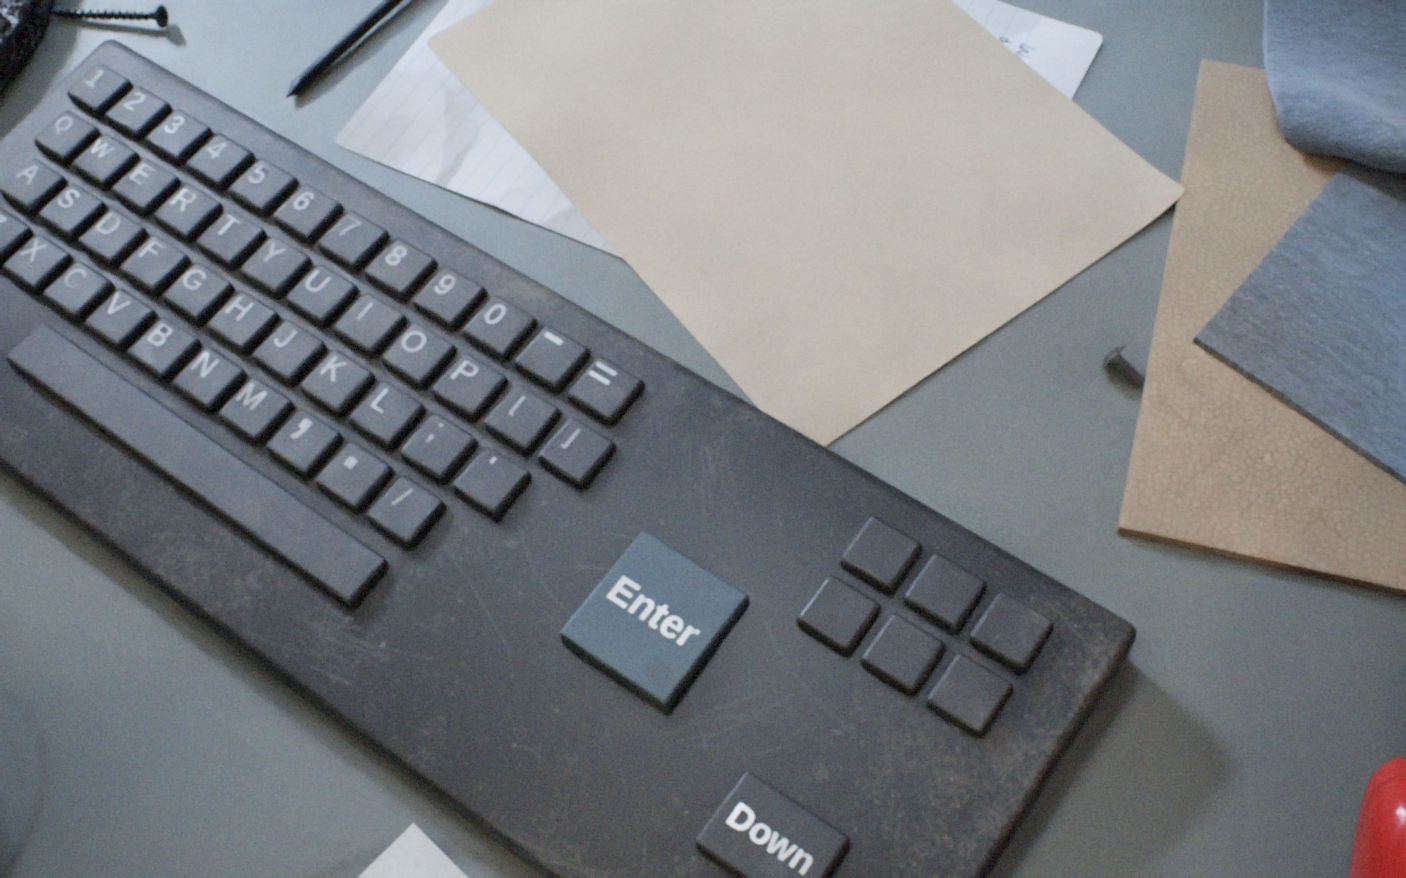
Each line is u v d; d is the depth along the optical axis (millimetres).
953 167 472
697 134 485
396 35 518
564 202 476
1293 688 383
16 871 380
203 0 533
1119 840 367
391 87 505
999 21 502
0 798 390
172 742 395
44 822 386
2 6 517
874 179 472
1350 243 442
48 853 382
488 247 469
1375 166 446
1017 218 461
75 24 532
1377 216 446
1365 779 370
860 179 472
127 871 378
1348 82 469
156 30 527
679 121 488
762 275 456
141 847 381
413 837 375
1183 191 458
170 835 382
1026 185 467
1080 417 426
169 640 410
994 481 418
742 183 474
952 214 463
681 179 477
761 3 512
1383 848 287
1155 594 398
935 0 507
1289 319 430
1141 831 367
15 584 421
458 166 486
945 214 463
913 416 430
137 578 420
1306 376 420
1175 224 453
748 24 507
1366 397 416
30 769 393
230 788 388
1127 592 399
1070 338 439
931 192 468
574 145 485
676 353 445
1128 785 373
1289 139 459
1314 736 376
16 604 418
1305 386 419
